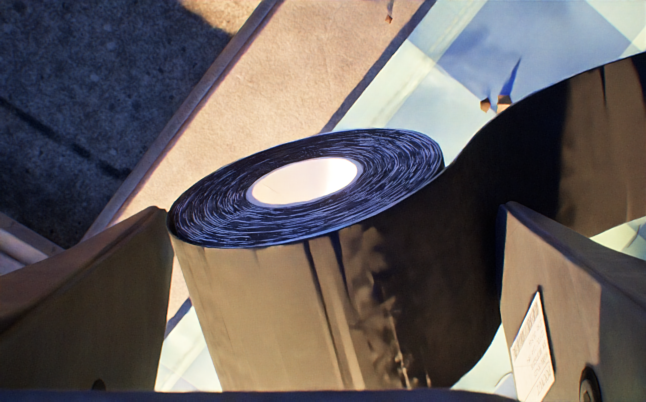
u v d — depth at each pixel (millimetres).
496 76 228
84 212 1003
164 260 149
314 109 229
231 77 226
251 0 948
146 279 136
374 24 224
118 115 975
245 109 228
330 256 129
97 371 112
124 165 990
